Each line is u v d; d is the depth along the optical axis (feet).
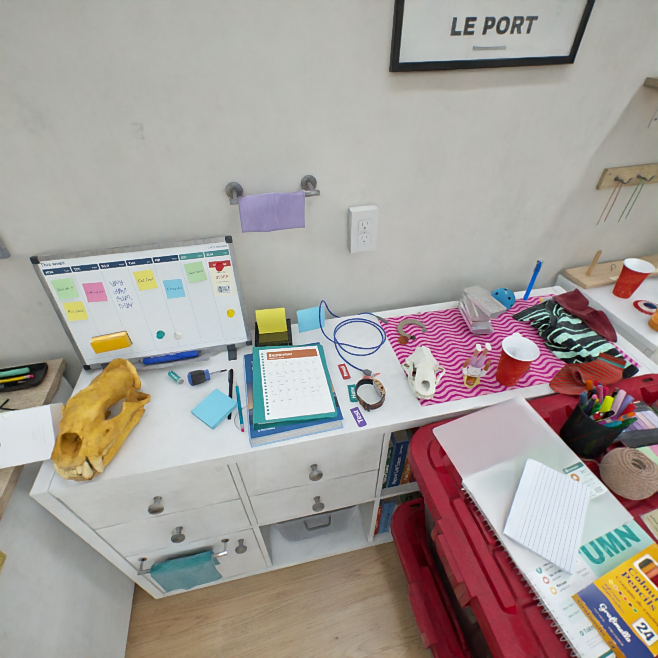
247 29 2.185
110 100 2.240
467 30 2.439
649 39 2.789
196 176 2.629
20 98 2.135
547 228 3.740
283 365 2.863
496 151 3.068
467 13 2.378
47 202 2.506
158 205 2.692
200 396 2.840
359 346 3.247
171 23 2.088
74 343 2.862
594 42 2.707
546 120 3.001
